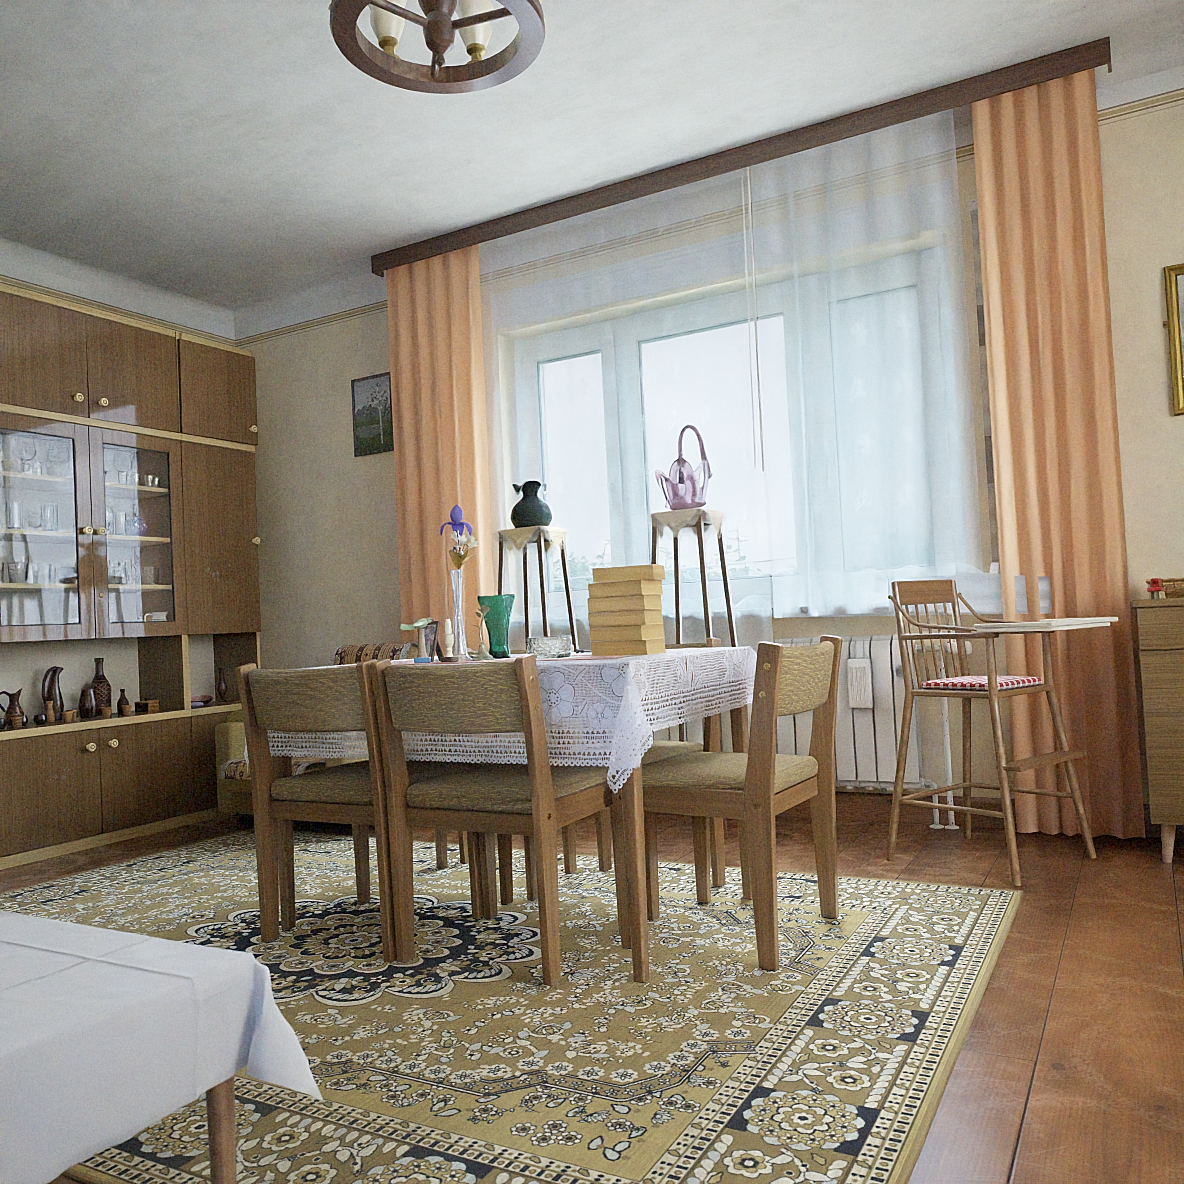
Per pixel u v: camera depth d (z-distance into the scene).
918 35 3.270
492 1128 1.647
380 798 2.497
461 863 3.511
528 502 4.309
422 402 4.804
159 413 4.561
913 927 2.572
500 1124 1.659
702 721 4.186
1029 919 2.608
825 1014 2.045
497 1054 1.932
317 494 5.410
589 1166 1.517
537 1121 1.663
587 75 3.410
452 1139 1.618
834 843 2.671
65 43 3.082
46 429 4.082
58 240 4.564
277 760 2.840
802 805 4.052
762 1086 1.746
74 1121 0.944
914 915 2.671
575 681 2.327
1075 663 3.413
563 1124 1.648
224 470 4.867
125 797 4.297
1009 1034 1.920
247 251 4.804
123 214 4.323
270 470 5.588
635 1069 1.837
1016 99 3.524
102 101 3.420
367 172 4.044
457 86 2.686
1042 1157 1.490
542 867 2.278
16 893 3.411
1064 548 3.455
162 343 4.597
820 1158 1.507
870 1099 1.681
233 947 2.689
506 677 2.283
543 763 2.300
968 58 3.422
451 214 4.494
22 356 4.011
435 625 2.950
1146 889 2.822
